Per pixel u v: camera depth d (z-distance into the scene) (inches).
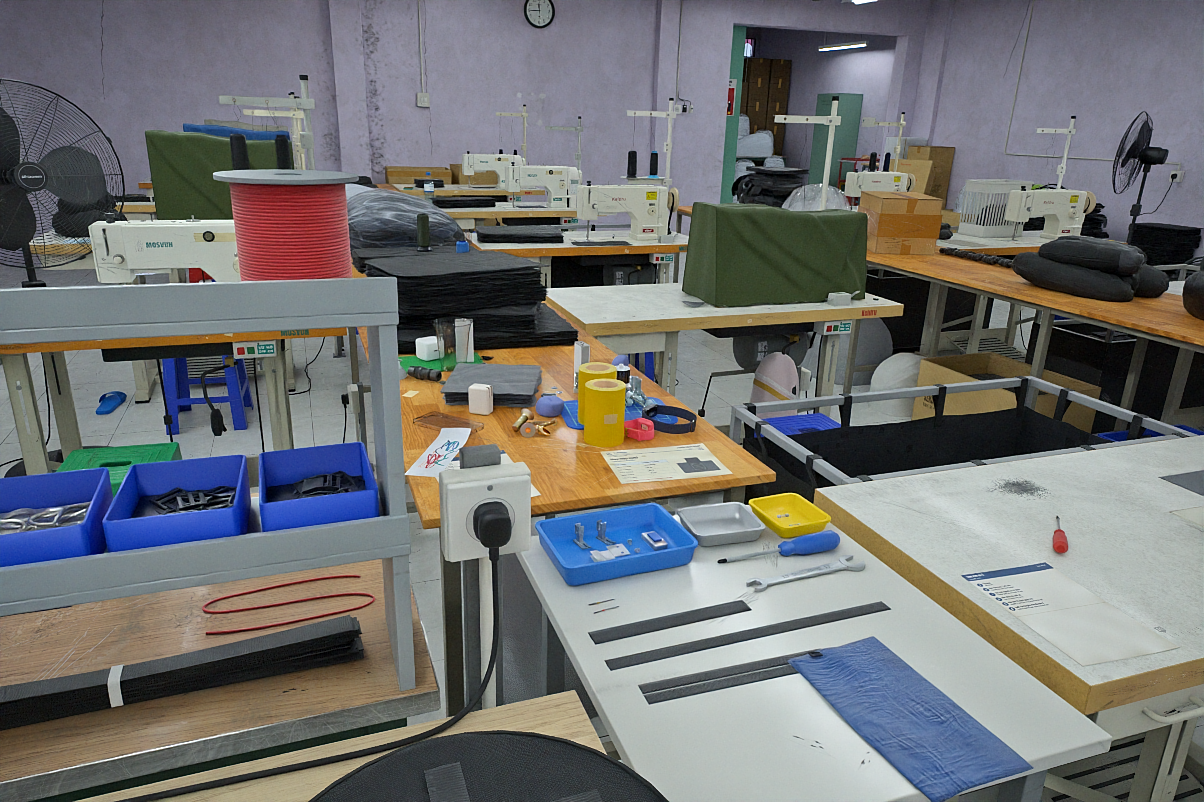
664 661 38.49
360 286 27.90
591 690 36.71
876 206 161.05
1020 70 325.34
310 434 143.89
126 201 204.15
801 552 48.00
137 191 283.99
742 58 351.84
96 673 32.54
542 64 316.17
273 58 285.30
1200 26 263.04
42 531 27.49
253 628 37.32
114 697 32.16
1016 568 47.61
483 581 34.30
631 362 124.43
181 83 278.58
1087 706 38.24
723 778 31.84
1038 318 153.57
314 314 27.68
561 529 48.88
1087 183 302.90
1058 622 42.59
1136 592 45.66
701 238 112.92
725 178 366.54
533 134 323.21
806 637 40.63
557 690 50.66
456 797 22.48
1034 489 58.07
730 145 362.41
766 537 50.22
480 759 23.84
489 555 32.52
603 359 85.99
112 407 151.90
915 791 31.58
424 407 70.48
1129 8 283.67
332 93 294.76
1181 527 53.30
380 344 28.91
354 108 295.08
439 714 78.15
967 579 46.24
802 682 37.38
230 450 136.29
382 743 30.91
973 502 55.81
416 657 35.76
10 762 29.75
